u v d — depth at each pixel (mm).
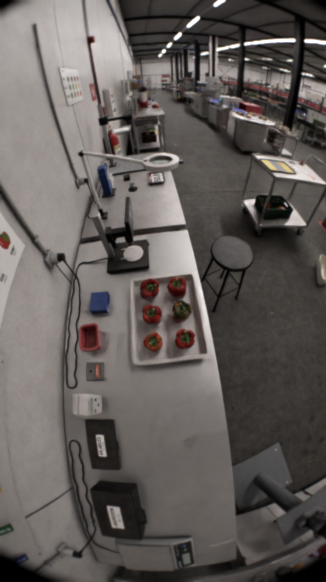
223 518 330
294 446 1012
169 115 5991
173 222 1105
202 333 740
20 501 174
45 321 653
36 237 613
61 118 738
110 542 246
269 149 3888
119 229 820
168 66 17023
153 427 581
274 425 1157
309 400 1212
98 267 963
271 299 1762
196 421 586
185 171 3088
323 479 662
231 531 276
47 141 650
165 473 478
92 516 338
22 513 137
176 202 1207
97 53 1069
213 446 528
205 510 367
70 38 461
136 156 1629
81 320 816
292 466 904
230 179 2922
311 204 2598
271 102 6157
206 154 3513
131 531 264
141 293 781
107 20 994
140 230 1100
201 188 2770
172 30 5046
